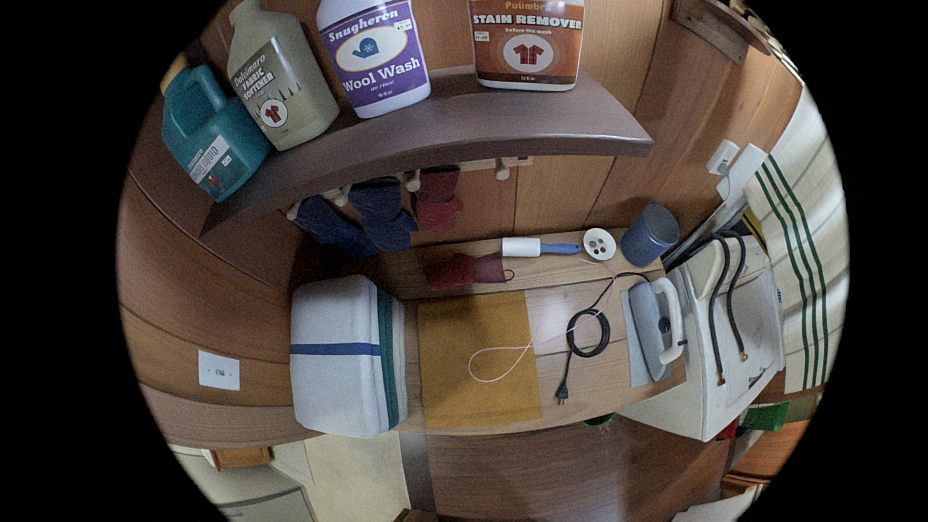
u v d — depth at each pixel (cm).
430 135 15.8
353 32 9.8
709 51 11.7
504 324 56.3
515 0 9.6
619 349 50.5
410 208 52.4
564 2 9.0
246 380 25.0
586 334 53.4
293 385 33.1
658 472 75.9
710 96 20.3
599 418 93.7
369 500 84.1
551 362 51.4
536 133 14.9
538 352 52.9
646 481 74.8
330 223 45.0
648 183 47.1
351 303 40.0
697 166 38.8
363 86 14.9
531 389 48.5
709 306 45.3
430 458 104.9
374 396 34.0
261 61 7.8
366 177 16.9
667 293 42.2
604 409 44.1
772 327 35.3
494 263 61.4
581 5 9.2
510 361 52.1
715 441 69.6
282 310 42.7
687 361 49.5
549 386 48.8
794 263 7.9
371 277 65.3
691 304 51.0
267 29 5.2
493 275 60.1
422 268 65.2
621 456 91.6
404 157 15.7
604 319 53.3
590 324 54.4
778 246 11.5
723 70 13.3
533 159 41.4
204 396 11.6
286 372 38.4
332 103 18.4
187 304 14.3
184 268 14.5
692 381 44.8
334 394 32.4
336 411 30.7
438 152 15.7
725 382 33.0
